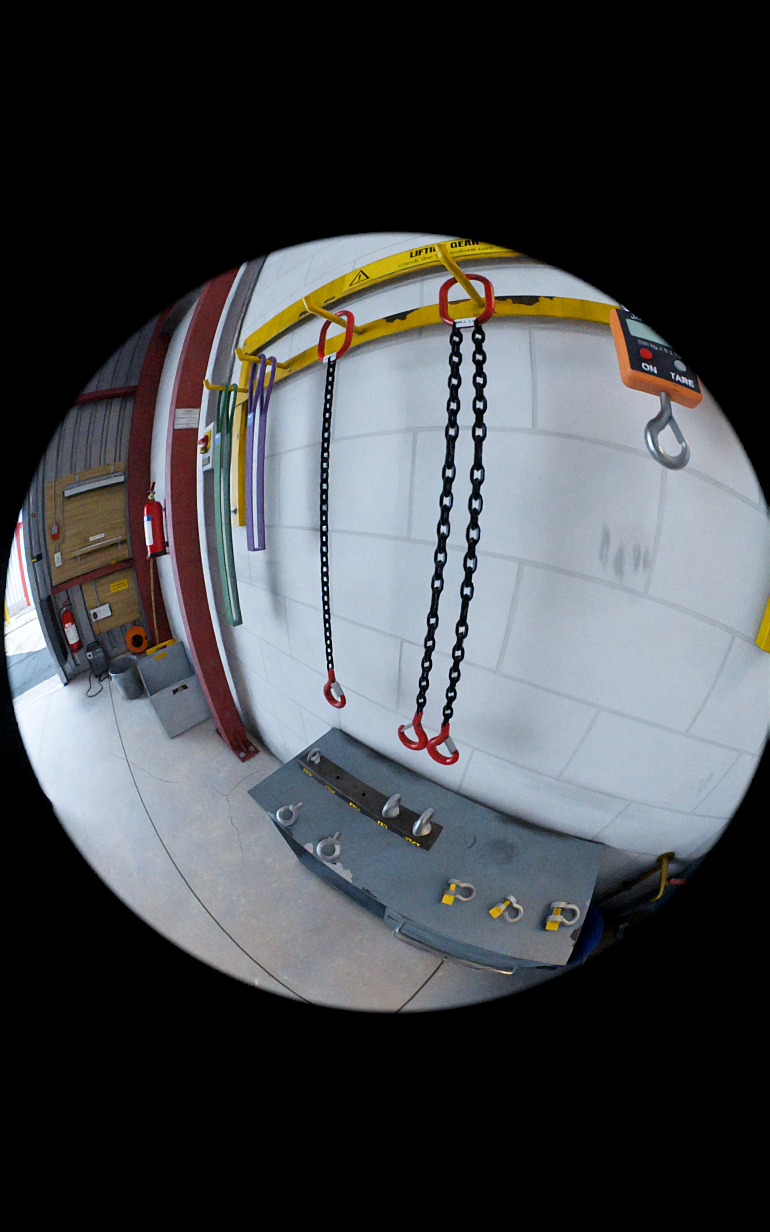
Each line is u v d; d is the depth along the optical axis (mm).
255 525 754
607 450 260
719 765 223
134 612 2042
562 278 129
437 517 446
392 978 384
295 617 768
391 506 487
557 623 389
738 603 187
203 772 1149
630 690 340
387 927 604
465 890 384
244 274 397
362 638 639
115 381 914
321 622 706
